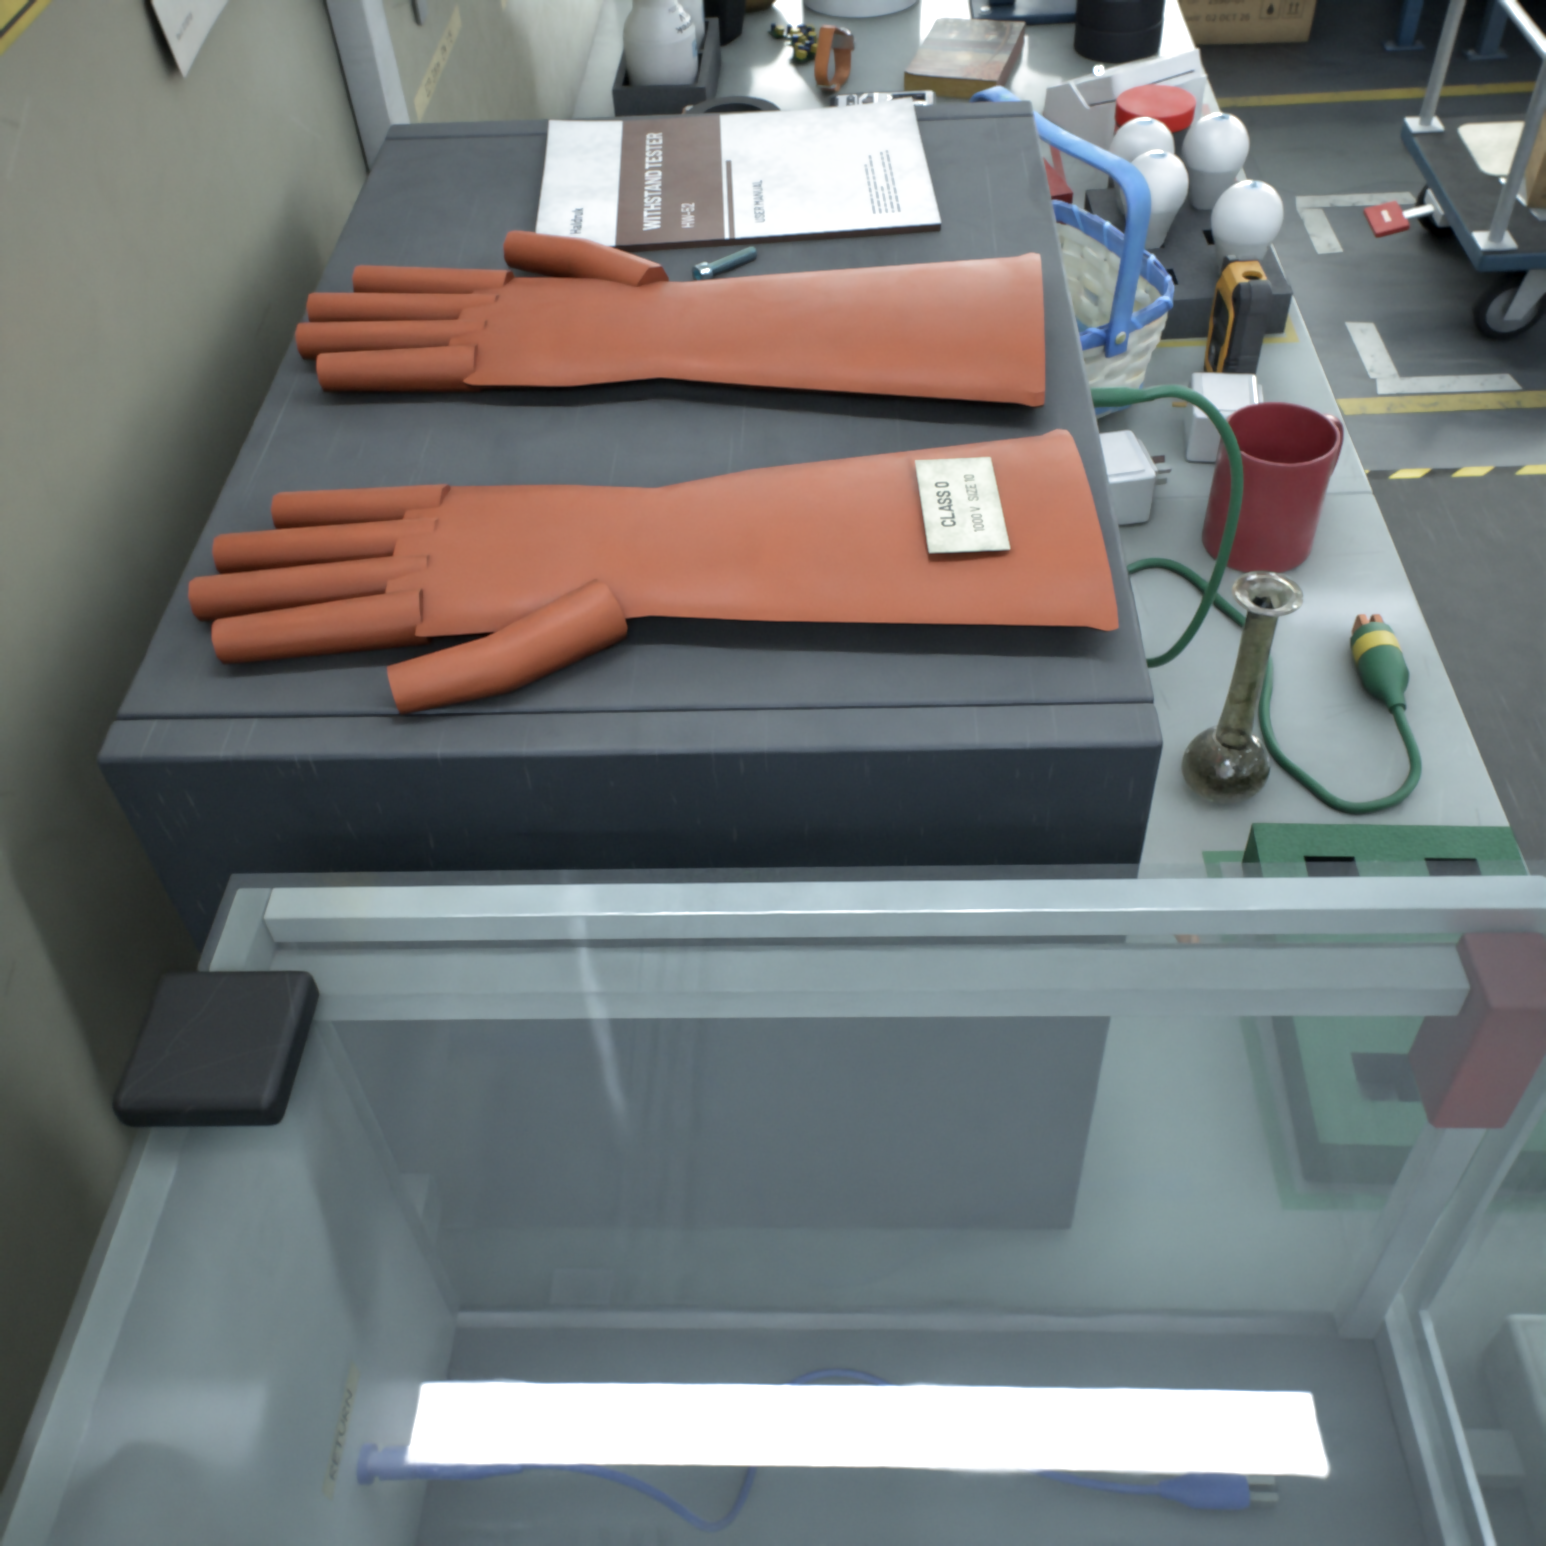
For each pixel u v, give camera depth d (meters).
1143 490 1.158
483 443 0.671
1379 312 2.878
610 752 0.535
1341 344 2.809
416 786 0.549
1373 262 3.005
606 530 0.589
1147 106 1.474
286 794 0.555
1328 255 3.034
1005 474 0.596
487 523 0.596
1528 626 2.248
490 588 0.570
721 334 0.687
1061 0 1.888
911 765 0.534
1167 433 1.264
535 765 0.540
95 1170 0.636
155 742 0.548
